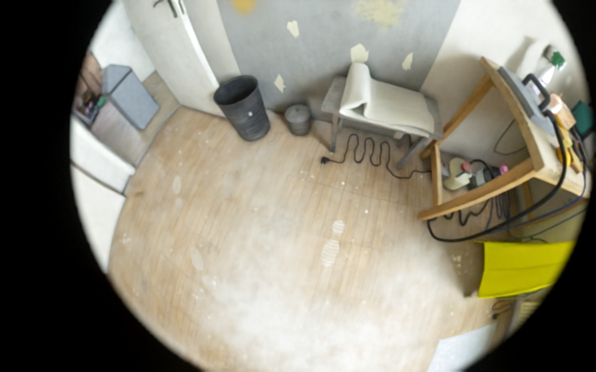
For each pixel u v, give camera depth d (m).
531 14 0.234
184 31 0.569
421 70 0.705
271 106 1.270
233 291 0.607
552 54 0.260
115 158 0.675
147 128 1.176
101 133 1.095
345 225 0.863
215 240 0.753
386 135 1.197
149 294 0.411
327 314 0.589
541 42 0.285
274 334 0.494
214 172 0.989
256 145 1.123
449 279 0.659
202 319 0.454
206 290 0.574
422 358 0.365
